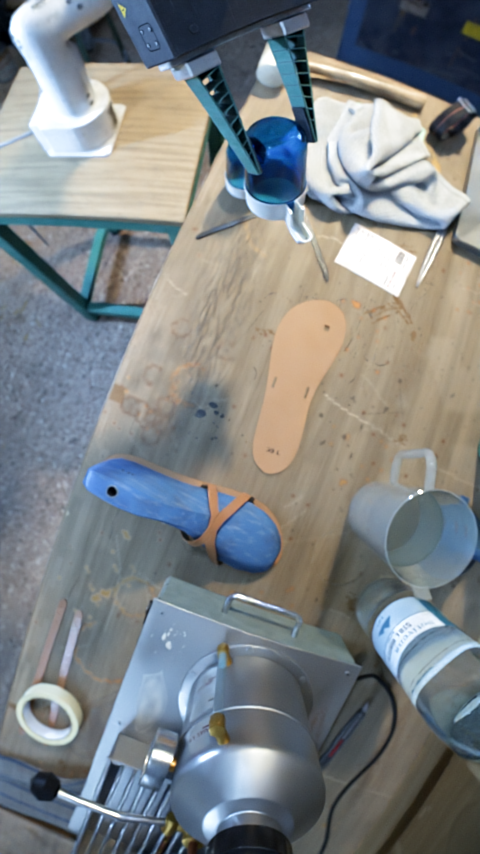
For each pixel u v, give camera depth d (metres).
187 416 0.546
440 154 0.576
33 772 0.489
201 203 0.567
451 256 0.563
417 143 0.564
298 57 0.259
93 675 0.521
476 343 0.554
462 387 0.550
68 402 1.410
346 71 0.554
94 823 0.402
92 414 1.407
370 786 0.508
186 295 0.557
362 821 0.502
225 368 0.550
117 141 0.666
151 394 0.548
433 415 0.547
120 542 0.535
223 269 0.560
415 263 0.562
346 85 0.584
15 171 0.663
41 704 0.517
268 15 0.208
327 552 0.535
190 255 0.561
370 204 0.541
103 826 0.402
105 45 1.524
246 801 0.238
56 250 1.448
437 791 0.388
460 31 1.135
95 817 0.403
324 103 0.566
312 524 0.537
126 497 0.433
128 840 0.400
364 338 0.554
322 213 0.566
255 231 0.564
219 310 0.556
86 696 0.518
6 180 0.662
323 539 0.536
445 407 0.548
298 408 0.544
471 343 0.554
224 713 0.314
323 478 0.541
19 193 0.659
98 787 0.361
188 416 0.546
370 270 0.559
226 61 1.513
